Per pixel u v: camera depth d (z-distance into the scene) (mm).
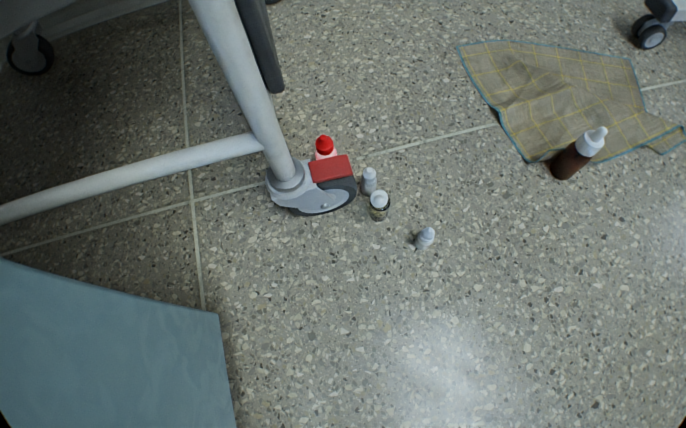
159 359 213
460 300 455
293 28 655
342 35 642
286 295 467
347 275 474
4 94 644
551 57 605
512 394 408
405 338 440
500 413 401
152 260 493
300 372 430
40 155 575
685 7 496
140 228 512
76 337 148
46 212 530
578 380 408
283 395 420
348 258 483
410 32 639
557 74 589
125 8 707
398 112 571
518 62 581
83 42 681
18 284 123
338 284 470
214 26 193
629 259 462
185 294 473
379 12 662
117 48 664
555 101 556
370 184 482
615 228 481
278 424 408
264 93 264
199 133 572
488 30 635
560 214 493
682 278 446
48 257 500
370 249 486
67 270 491
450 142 546
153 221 516
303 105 584
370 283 468
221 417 275
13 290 119
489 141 544
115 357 171
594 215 490
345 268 478
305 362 434
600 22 641
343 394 418
